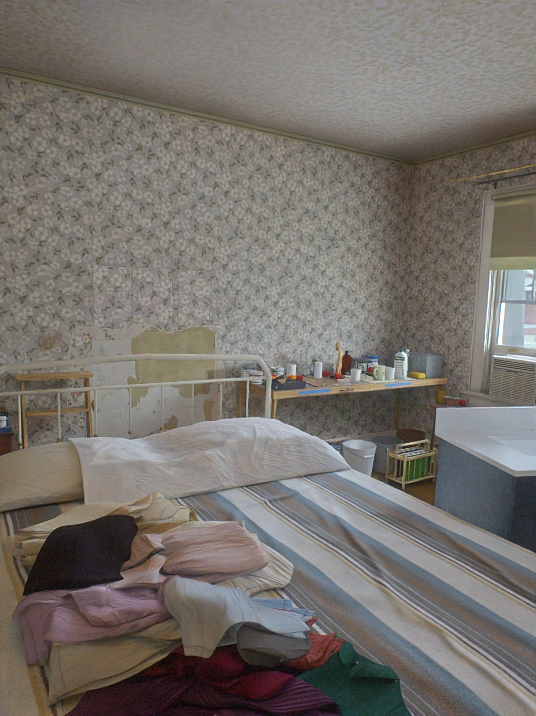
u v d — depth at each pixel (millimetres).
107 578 1325
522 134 3928
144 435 3791
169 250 3719
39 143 3207
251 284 4099
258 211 4053
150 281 3674
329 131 4056
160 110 3566
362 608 1385
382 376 4206
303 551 1682
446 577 1554
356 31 2511
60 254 3347
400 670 1160
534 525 1938
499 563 1649
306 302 4395
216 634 1014
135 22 2498
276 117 3775
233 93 3348
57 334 3396
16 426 3335
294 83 3156
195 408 3978
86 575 1324
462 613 1378
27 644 1173
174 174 3671
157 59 2891
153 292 3695
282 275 4238
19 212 3196
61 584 1276
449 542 1779
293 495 2148
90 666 1082
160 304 3733
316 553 1672
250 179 3984
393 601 1422
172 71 3043
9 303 3229
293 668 1119
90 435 3379
